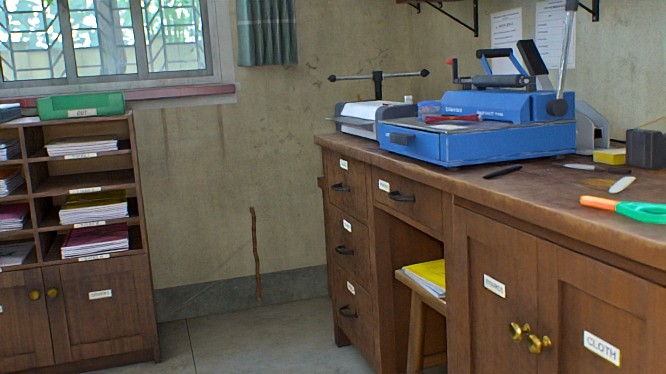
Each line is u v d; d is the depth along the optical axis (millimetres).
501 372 1236
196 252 2738
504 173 1281
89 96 2483
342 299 2253
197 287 2762
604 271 905
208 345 2474
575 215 922
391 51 2850
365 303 2000
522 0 1995
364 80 2835
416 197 1522
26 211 2256
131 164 2591
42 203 2285
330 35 2760
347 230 2096
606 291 906
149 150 2618
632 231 823
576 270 966
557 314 1026
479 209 1237
